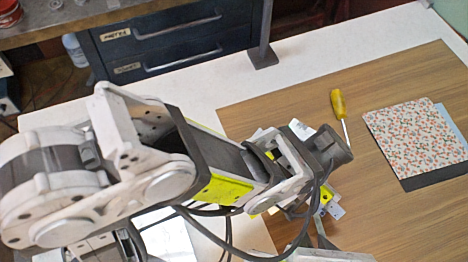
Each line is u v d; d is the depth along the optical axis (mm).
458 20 907
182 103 818
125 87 843
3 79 1597
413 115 788
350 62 873
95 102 269
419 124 777
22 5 957
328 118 792
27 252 294
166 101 821
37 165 264
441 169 724
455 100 812
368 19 946
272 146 503
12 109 1620
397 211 685
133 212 308
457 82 838
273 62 861
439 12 949
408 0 1572
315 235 664
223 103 817
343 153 477
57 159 270
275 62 863
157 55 1201
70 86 1739
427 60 872
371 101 814
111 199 274
